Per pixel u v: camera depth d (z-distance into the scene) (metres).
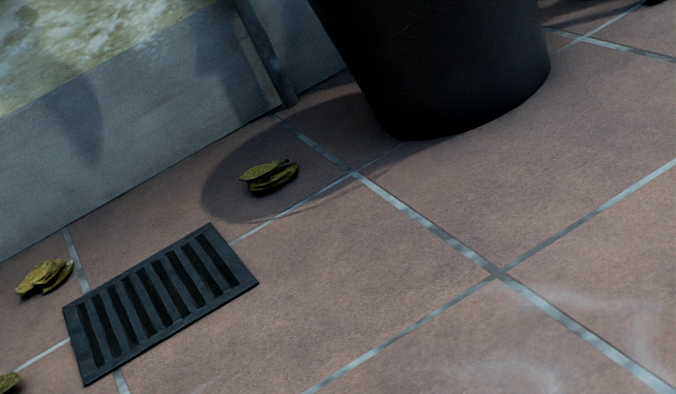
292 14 1.268
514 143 0.935
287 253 0.933
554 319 0.686
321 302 0.832
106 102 1.214
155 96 1.234
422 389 0.679
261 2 1.248
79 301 1.024
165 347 0.875
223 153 1.231
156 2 1.200
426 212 0.891
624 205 0.770
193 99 1.253
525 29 0.981
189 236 1.050
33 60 1.167
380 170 1.004
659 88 0.910
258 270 0.927
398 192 0.946
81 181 1.231
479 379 0.664
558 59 1.059
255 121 1.283
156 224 1.125
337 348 0.765
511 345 0.680
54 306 1.048
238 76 1.266
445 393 0.666
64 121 1.202
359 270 0.852
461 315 0.734
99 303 1.005
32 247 1.225
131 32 1.200
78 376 0.894
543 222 0.797
